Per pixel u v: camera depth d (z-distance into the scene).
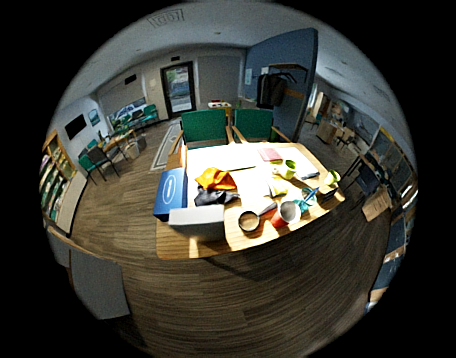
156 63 1.422
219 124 1.071
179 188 0.389
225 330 0.357
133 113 2.428
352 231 0.884
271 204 0.421
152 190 1.344
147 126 3.097
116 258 0.652
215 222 0.183
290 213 0.341
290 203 0.328
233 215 0.408
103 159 1.108
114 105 1.770
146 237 0.931
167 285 0.643
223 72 2.380
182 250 0.315
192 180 0.512
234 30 0.596
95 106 1.078
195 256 0.306
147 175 1.528
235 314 0.502
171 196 0.365
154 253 0.836
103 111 1.616
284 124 1.849
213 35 0.796
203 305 0.558
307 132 3.047
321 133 2.689
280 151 0.690
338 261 0.679
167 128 2.783
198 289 0.668
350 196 1.316
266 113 1.050
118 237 0.838
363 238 0.730
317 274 0.664
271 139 1.977
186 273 0.761
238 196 0.460
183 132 1.088
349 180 1.610
